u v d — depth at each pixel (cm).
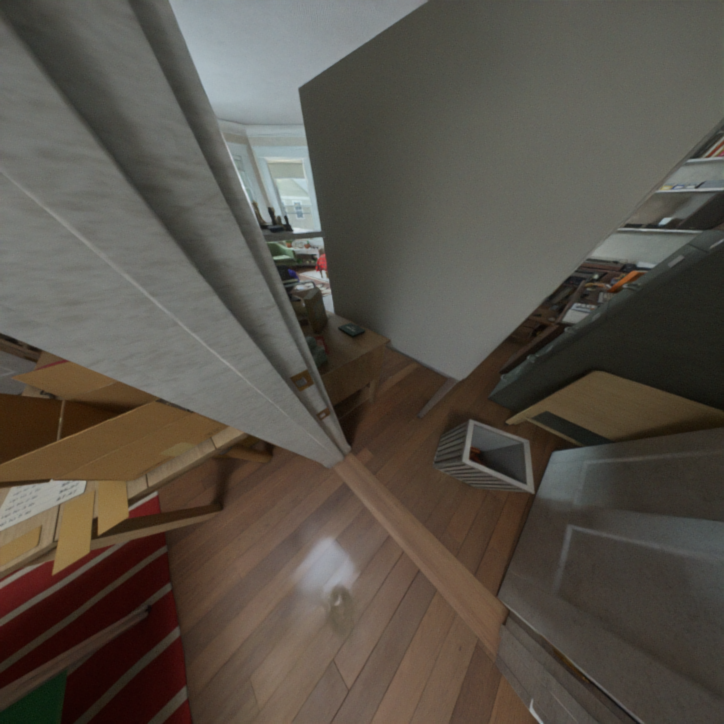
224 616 66.3
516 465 77.1
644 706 34.5
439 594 70.4
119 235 8.5
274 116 268.9
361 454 110.9
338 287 94.4
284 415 31.3
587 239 32.4
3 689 40.1
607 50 22.6
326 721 52.7
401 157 43.1
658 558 48.2
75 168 6.9
